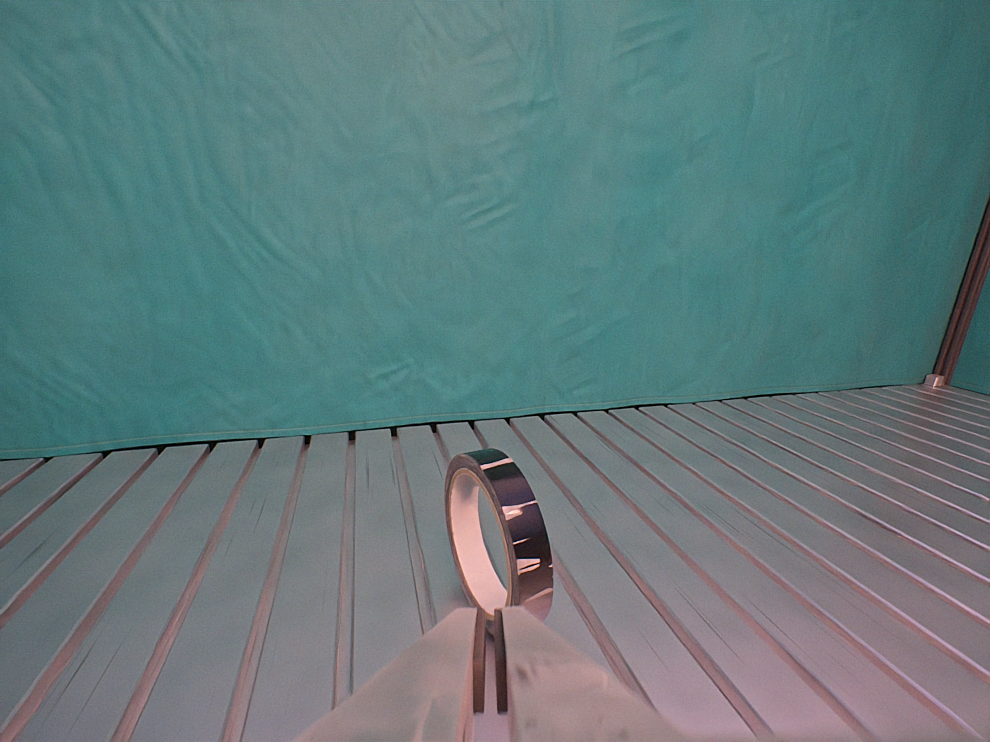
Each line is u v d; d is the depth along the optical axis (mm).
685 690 244
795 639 278
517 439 547
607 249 588
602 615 292
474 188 520
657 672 254
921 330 799
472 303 558
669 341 660
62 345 449
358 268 507
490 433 561
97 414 476
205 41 414
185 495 409
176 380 492
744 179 612
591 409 652
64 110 403
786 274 688
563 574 338
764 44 566
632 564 340
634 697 53
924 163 696
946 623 294
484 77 490
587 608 302
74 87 401
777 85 588
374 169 485
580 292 597
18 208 409
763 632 287
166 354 482
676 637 277
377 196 493
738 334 688
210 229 458
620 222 582
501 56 488
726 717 231
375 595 302
